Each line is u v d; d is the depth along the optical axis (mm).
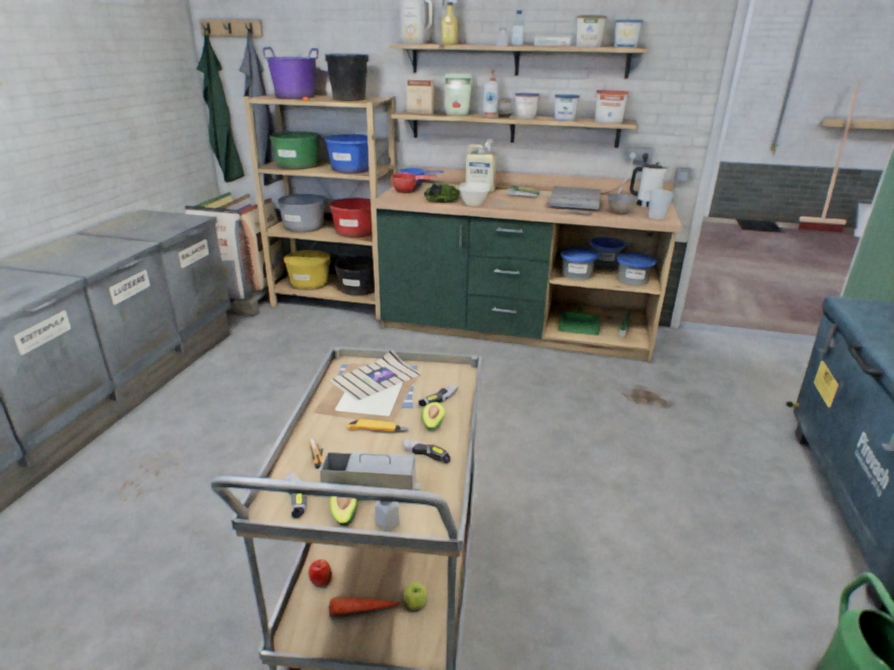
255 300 4231
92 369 2820
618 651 1957
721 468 2793
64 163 3200
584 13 3442
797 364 3691
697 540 2392
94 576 2204
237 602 2110
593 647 1969
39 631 2000
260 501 1547
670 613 2088
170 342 3340
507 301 3725
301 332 4014
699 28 3336
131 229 3343
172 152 4006
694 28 3342
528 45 3588
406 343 3887
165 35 3811
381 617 1810
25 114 2948
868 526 2155
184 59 4010
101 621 2037
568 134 3754
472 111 3837
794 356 3783
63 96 3144
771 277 5026
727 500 2601
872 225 3474
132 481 2670
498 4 3531
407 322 3974
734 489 2664
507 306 3740
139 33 3599
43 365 2554
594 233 3976
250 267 4264
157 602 2107
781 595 2160
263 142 4160
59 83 3111
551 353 3785
